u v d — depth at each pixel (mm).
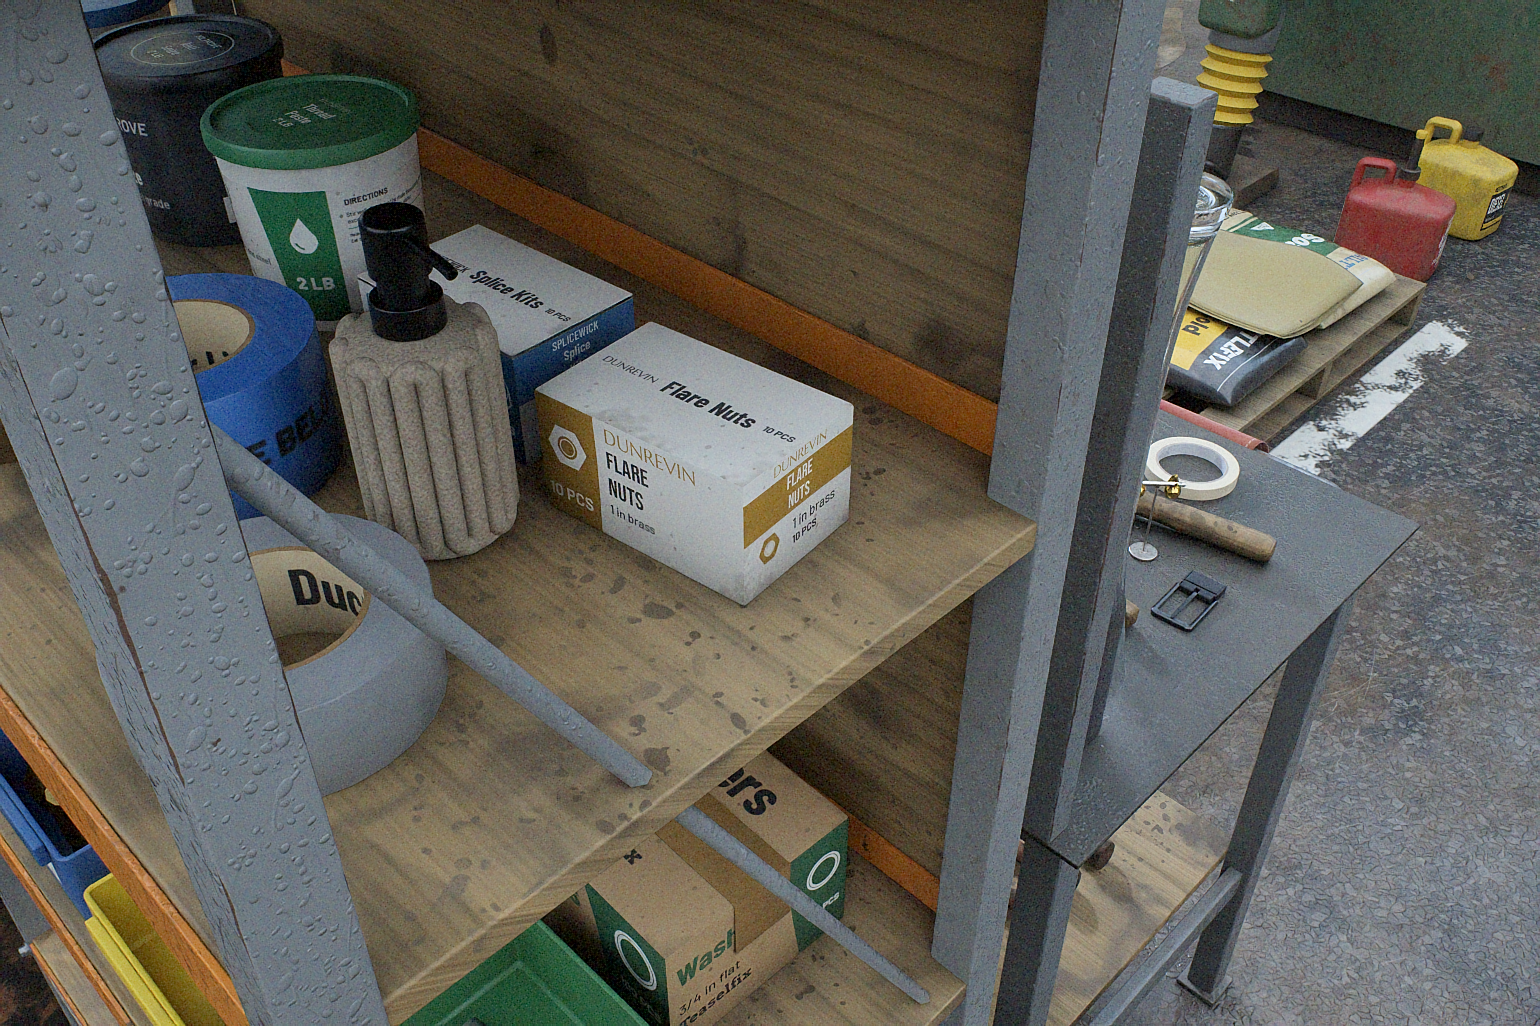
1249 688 1293
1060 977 1683
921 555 663
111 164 279
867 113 693
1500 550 2819
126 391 303
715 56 755
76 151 273
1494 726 2426
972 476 715
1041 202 596
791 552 649
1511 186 3893
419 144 1023
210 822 375
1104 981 1679
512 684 462
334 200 780
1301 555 1451
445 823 532
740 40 736
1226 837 1855
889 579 649
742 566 618
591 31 824
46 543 670
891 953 947
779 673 598
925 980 930
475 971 905
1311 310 3180
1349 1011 1979
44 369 288
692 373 666
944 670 850
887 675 897
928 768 910
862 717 940
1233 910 1875
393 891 507
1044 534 691
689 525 629
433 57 964
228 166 778
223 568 342
